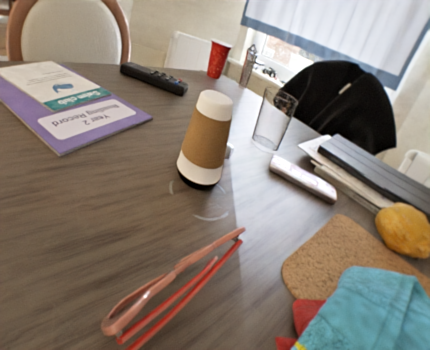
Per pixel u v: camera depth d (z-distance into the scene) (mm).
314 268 276
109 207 281
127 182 325
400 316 168
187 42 2316
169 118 521
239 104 737
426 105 1314
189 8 2292
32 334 158
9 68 496
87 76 597
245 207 347
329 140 570
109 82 601
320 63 1007
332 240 326
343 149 546
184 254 256
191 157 333
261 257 278
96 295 196
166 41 2424
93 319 180
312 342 166
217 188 367
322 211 388
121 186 315
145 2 2307
